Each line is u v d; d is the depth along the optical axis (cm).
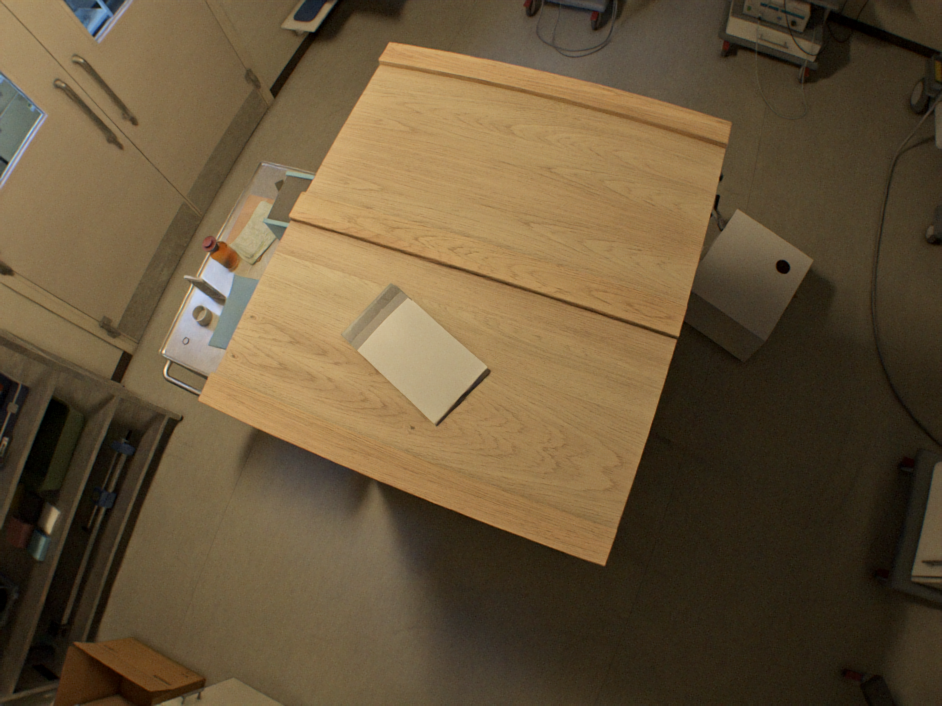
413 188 135.0
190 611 246.5
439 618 236.6
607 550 105.2
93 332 257.3
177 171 278.8
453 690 226.5
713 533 235.0
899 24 289.3
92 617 237.6
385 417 119.2
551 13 331.1
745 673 214.8
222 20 264.9
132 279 273.4
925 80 264.0
